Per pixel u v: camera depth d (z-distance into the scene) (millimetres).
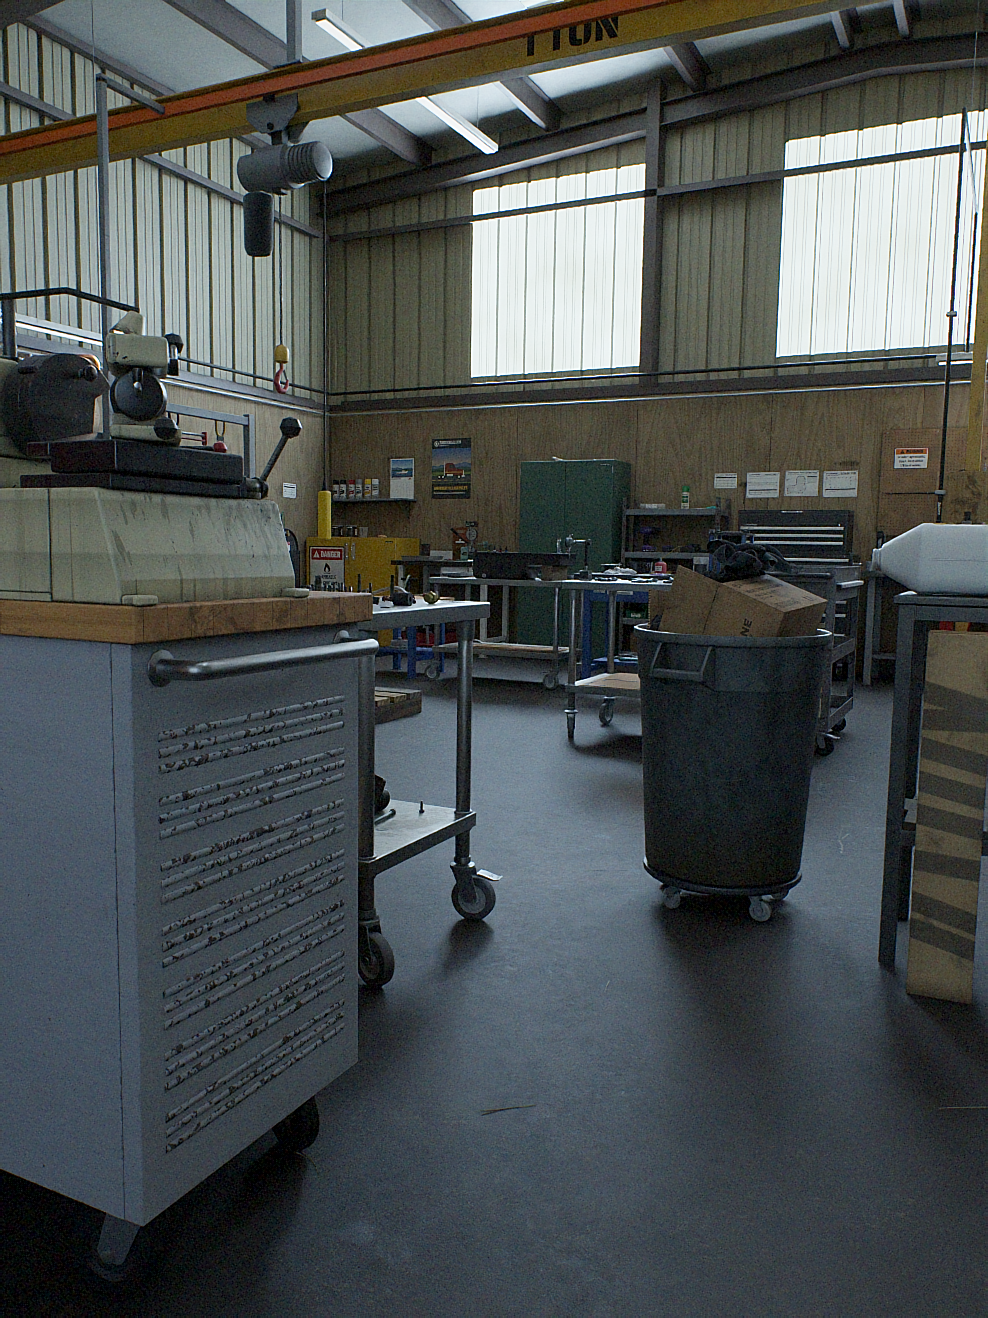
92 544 1233
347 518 10985
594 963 2570
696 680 2713
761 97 8753
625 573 7402
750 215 9055
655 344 9420
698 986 2444
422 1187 1659
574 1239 1540
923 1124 1867
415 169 10280
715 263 9220
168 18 7779
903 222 8509
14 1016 1391
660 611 3119
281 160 5471
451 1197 1635
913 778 2877
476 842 3613
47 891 1339
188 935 1354
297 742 1541
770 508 9002
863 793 4450
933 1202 1642
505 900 3021
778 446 8924
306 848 1578
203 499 1382
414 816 2792
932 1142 1810
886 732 5993
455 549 10268
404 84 5218
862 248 8667
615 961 2585
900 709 2529
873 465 8594
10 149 6312
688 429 9262
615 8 4574
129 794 1257
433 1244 1524
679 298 9422
